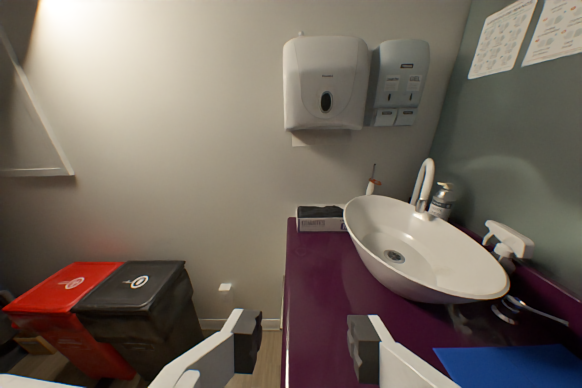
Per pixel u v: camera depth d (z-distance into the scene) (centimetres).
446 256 46.0
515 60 39.8
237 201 78.2
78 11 51.6
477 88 48.9
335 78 48.8
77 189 76.5
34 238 88.3
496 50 43.6
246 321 7.5
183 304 83.1
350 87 49.9
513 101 40.7
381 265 36.5
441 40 54.0
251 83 59.6
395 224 62.5
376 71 53.2
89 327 66.6
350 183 74.2
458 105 54.9
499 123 43.8
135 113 63.7
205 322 114.4
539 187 36.5
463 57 52.6
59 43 54.9
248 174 73.0
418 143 67.1
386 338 6.5
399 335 34.1
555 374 27.4
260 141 67.5
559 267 33.6
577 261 31.3
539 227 36.6
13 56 55.3
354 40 48.6
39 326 67.0
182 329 84.1
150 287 71.1
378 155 69.2
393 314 38.0
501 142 43.5
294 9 51.5
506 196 42.7
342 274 48.8
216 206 79.4
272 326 115.3
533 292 35.9
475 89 49.4
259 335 8.0
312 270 50.4
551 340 31.9
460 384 27.0
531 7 36.3
